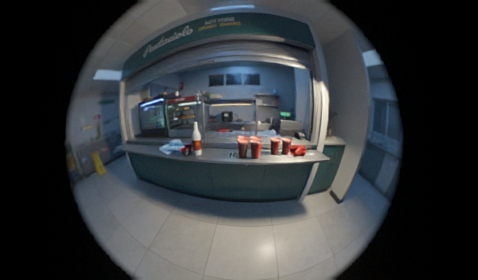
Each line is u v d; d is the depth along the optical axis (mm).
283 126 1228
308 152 861
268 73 2585
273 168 1062
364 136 540
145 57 733
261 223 945
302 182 1087
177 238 672
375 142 835
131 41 486
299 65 742
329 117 1247
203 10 504
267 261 468
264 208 1170
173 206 1120
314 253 368
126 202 852
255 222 969
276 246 616
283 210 1083
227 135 1311
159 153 871
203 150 974
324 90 713
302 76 1043
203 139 1149
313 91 874
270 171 1076
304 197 1123
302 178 1069
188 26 601
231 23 586
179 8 353
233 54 812
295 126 1207
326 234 510
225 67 2656
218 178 1169
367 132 497
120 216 563
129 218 631
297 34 536
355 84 530
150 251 379
